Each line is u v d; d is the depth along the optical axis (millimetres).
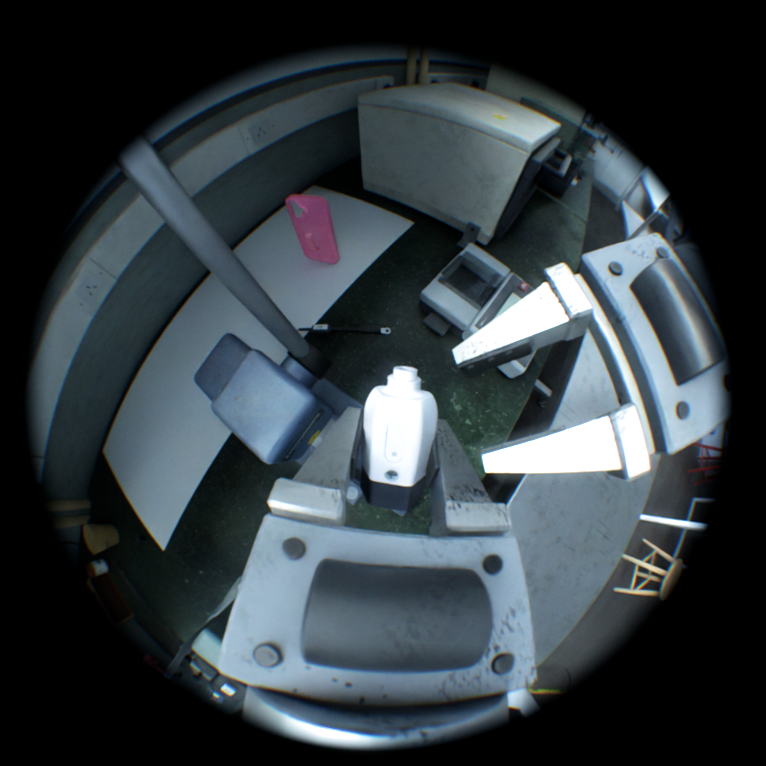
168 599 298
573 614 270
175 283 424
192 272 449
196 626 287
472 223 402
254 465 366
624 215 1359
